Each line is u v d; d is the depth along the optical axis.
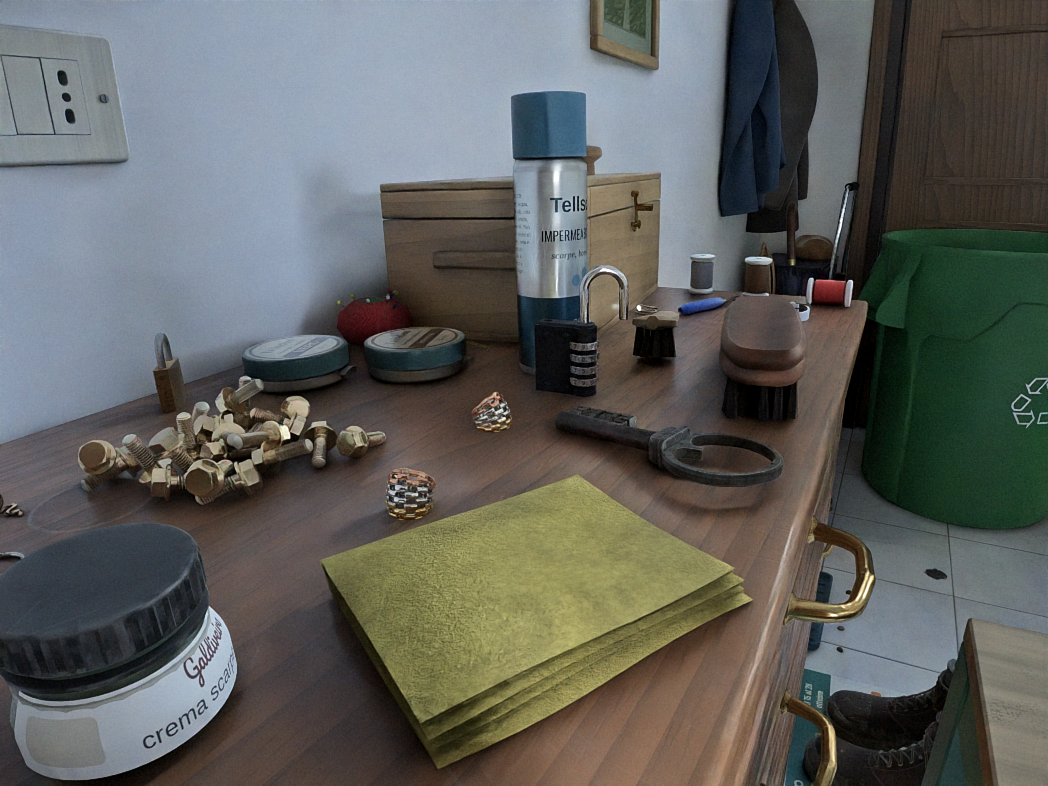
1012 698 0.302
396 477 0.296
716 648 0.202
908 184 2.177
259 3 0.507
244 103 0.510
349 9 0.588
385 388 0.458
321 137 0.584
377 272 0.674
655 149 1.343
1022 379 1.623
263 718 0.180
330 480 0.323
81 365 0.431
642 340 0.493
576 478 0.281
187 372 0.502
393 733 0.174
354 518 0.286
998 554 1.676
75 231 0.415
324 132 0.586
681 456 0.321
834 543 0.449
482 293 0.561
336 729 0.176
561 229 0.436
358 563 0.222
